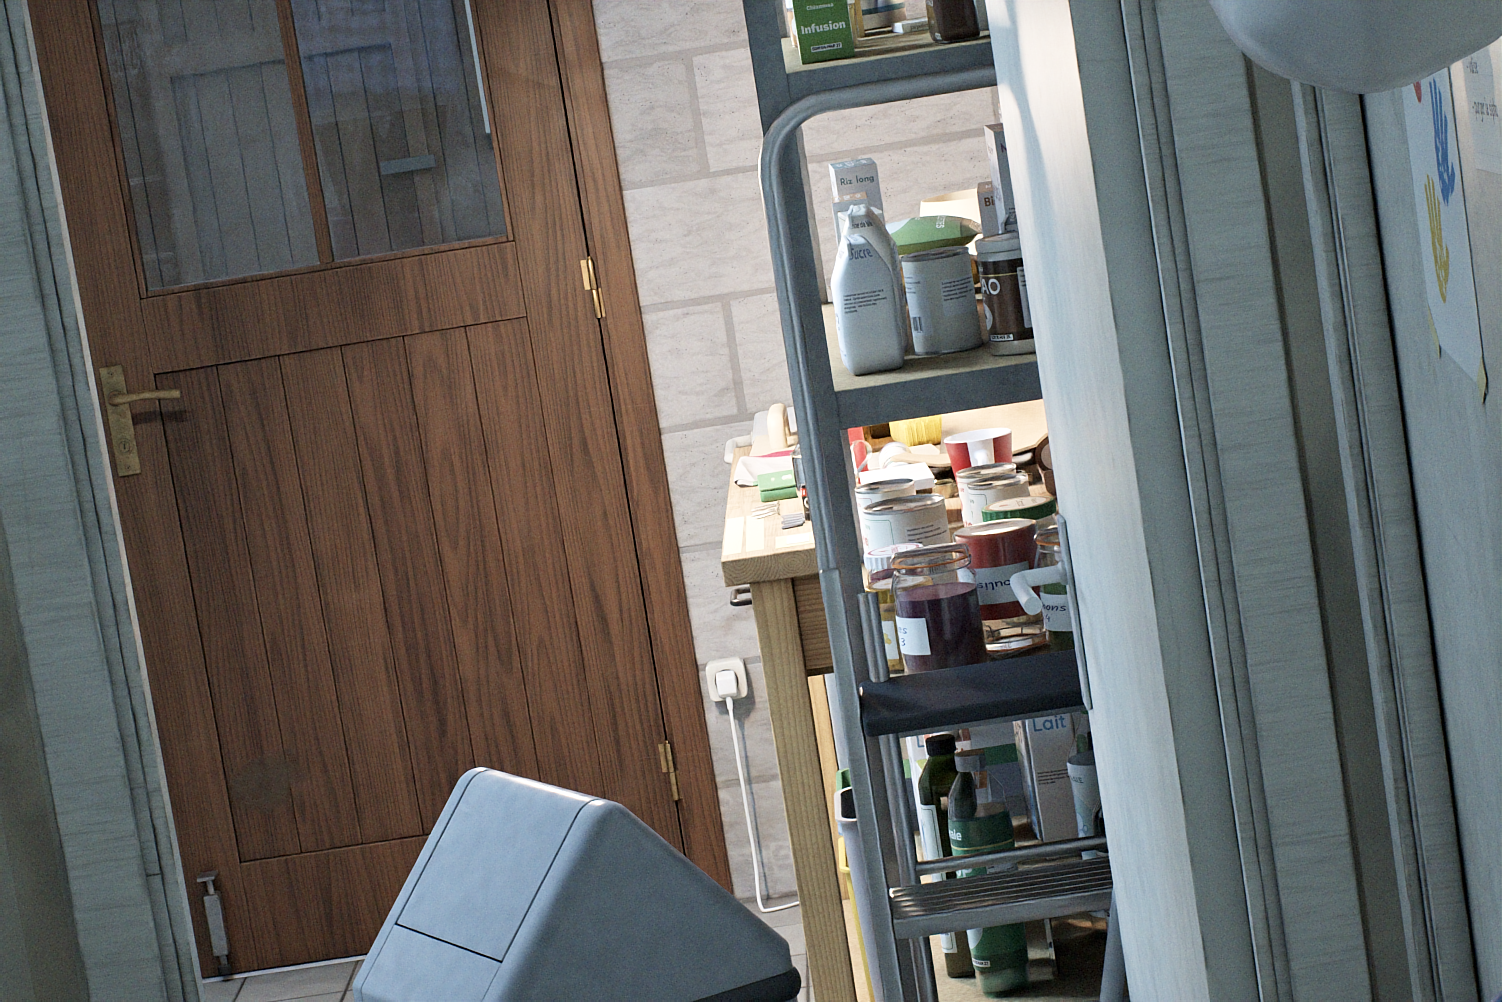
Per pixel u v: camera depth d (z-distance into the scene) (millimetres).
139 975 3135
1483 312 2492
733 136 6909
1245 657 3094
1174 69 3018
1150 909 3650
